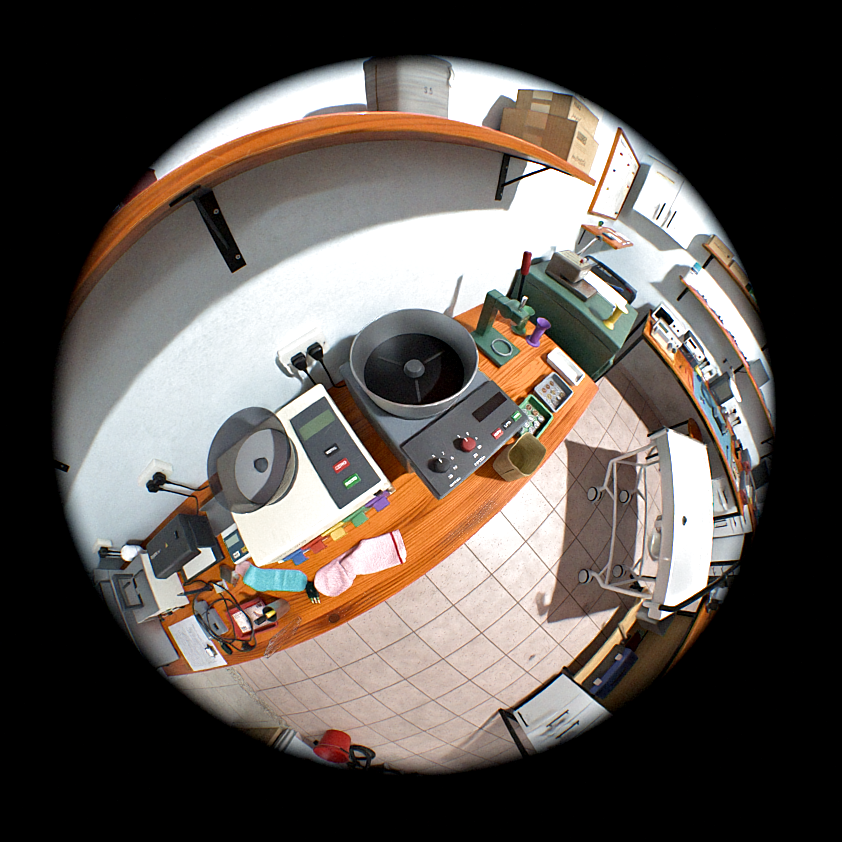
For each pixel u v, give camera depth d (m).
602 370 0.747
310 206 0.247
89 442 0.138
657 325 0.923
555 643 0.810
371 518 0.523
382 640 0.901
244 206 0.178
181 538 0.332
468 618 0.967
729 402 0.645
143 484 0.305
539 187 0.430
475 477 0.569
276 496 0.351
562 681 0.554
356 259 0.398
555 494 1.281
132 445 0.255
